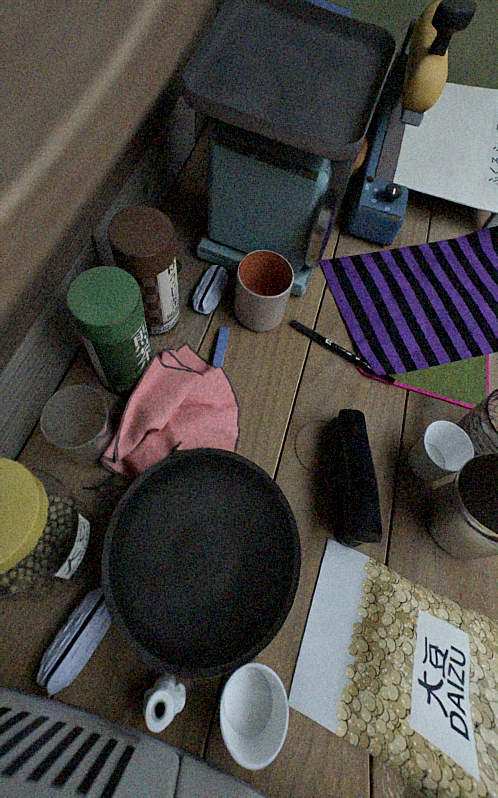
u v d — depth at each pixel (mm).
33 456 503
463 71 962
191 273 652
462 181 734
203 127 825
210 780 357
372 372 595
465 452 513
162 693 353
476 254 733
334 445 530
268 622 399
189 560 466
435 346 631
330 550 489
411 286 679
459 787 398
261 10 542
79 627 408
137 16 119
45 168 94
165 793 308
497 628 455
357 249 712
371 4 924
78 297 427
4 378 446
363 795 407
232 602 447
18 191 89
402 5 916
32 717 352
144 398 516
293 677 432
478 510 420
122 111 118
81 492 490
